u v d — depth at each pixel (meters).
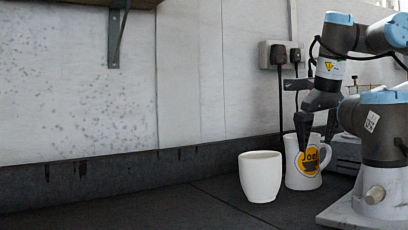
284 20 1.089
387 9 1.516
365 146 0.535
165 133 0.797
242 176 0.642
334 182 0.751
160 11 0.814
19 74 0.613
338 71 0.674
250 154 0.705
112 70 0.736
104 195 0.671
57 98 0.656
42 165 0.601
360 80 1.330
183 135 0.827
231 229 0.513
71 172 0.634
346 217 0.506
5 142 0.586
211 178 0.829
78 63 0.689
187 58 0.852
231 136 0.926
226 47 0.939
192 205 0.629
